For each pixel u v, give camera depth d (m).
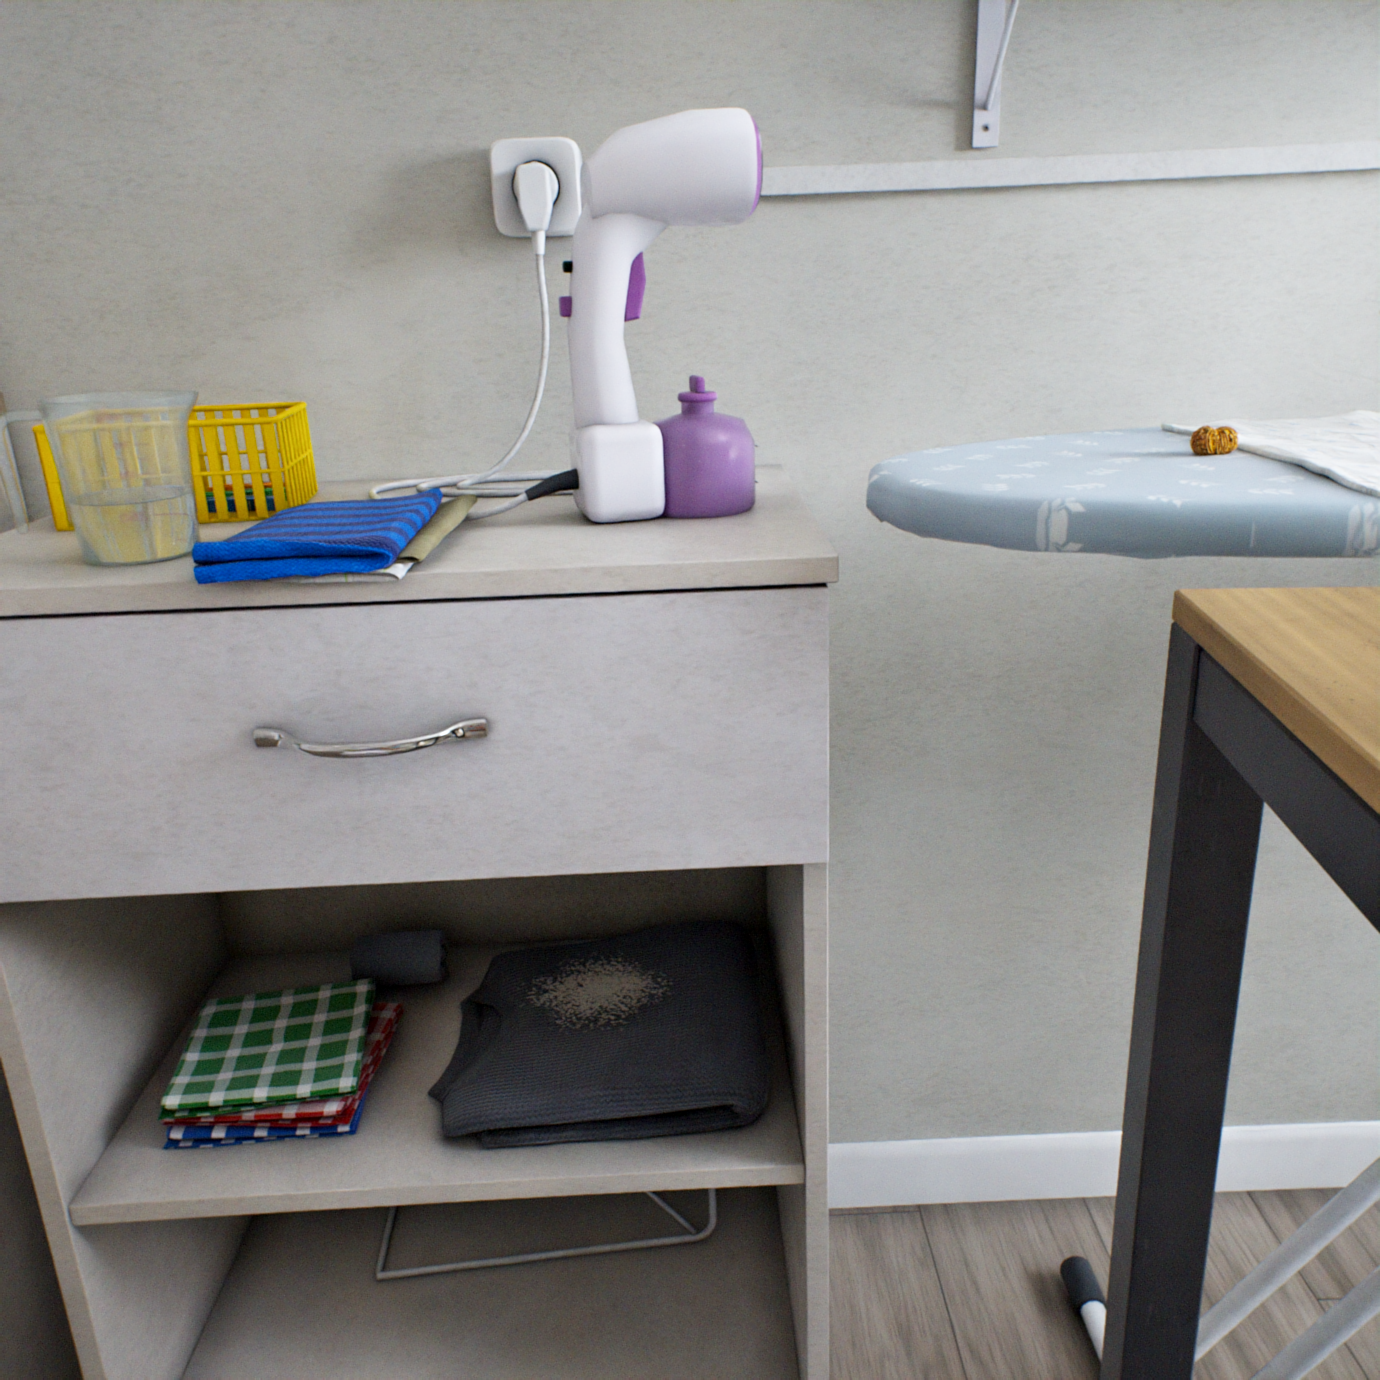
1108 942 1.290
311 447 1.018
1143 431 0.932
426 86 0.995
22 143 1.001
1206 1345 1.091
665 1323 1.138
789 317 1.064
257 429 1.082
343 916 1.236
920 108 1.012
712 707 0.776
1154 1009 0.609
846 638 1.166
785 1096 1.005
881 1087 1.344
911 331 1.072
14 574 0.768
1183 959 0.594
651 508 0.859
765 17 0.986
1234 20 0.999
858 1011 1.309
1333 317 1.080
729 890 1.241
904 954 1.287
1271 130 1.027
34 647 0.748
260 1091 0.965
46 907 0.902
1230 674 0.506
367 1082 1.015
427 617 0.750
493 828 0.800
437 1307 1.166
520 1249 1.230
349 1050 1.017
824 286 1.057
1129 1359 0.681
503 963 1.167
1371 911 0.379
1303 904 1.281
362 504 0.847
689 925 1.168
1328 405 1.106
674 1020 1.021
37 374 1.061
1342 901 1.281
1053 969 1.299
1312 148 1.022
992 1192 1.382
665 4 0.981
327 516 0.806
